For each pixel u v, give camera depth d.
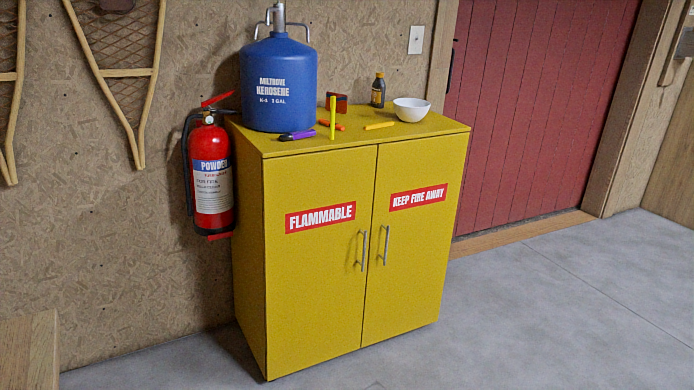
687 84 3.040
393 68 1.973
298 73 1.478
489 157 2.724
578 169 3.190
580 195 3.325
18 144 1.444
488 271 2.570
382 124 1.665
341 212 1.597
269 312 1.619
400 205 1.715
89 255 1.678
